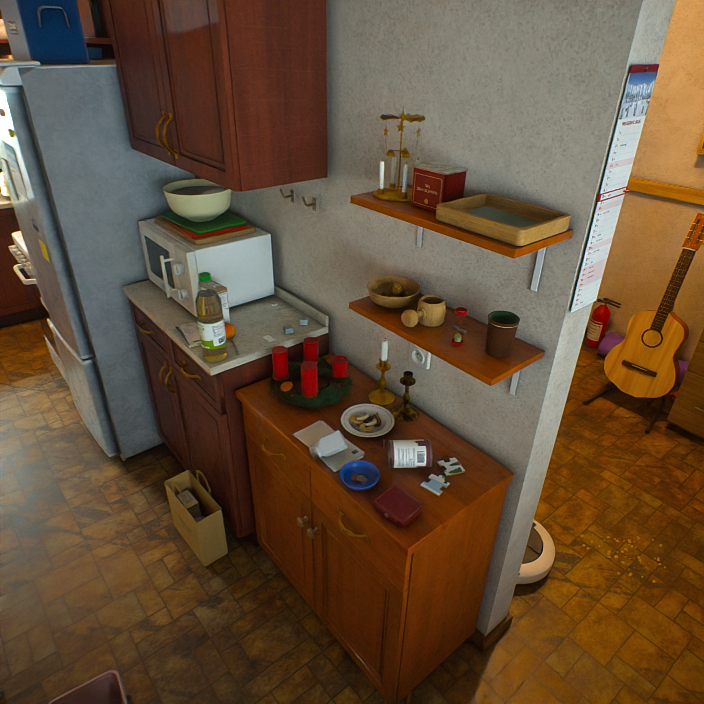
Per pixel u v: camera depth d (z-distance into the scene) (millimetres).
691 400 2708
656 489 2477
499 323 1166
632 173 3176
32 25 1755
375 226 1576
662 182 3065
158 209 2180
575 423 2894
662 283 3241
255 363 1769
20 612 1918
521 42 1059
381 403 1673
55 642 1825
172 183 2014
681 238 3081
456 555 1425
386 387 1791
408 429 1573
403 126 1273
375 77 1390
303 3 1377
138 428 2546
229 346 1781
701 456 2676
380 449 1496
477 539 1474
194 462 2261
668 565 2120
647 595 2004
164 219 2053
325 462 1443
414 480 1393
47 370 3287
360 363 1867
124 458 2565
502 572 1636
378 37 1340
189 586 2015
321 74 1492
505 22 1072
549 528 2273
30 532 2224
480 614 1783
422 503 1292
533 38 1038
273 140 1481
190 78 1480
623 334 3536
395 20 1282
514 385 1346
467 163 1251
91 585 2014
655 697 1694
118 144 1987
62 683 1710
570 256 1123
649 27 924
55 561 2104
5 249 3537
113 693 1604
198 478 2123
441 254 1406
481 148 1208
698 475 2559
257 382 1777
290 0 1353
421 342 1277
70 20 1814
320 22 1427
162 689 1698
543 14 1009
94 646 1814
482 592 1686
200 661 1775
